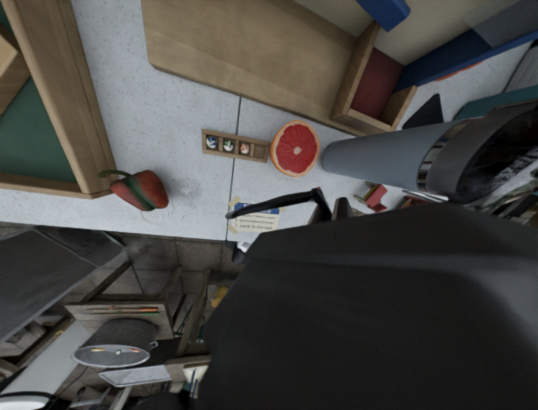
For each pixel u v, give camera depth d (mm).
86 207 269
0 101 163
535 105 78
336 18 177
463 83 266
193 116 226
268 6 169
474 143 89
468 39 153
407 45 188
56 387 998
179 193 286
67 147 173
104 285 998
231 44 180
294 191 328
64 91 159
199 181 281
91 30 165
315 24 183
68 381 2320
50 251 735
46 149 201
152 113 215
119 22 165
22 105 174
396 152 138
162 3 154
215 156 263
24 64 152
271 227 370
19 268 625
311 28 184
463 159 93
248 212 114
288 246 58
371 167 170
